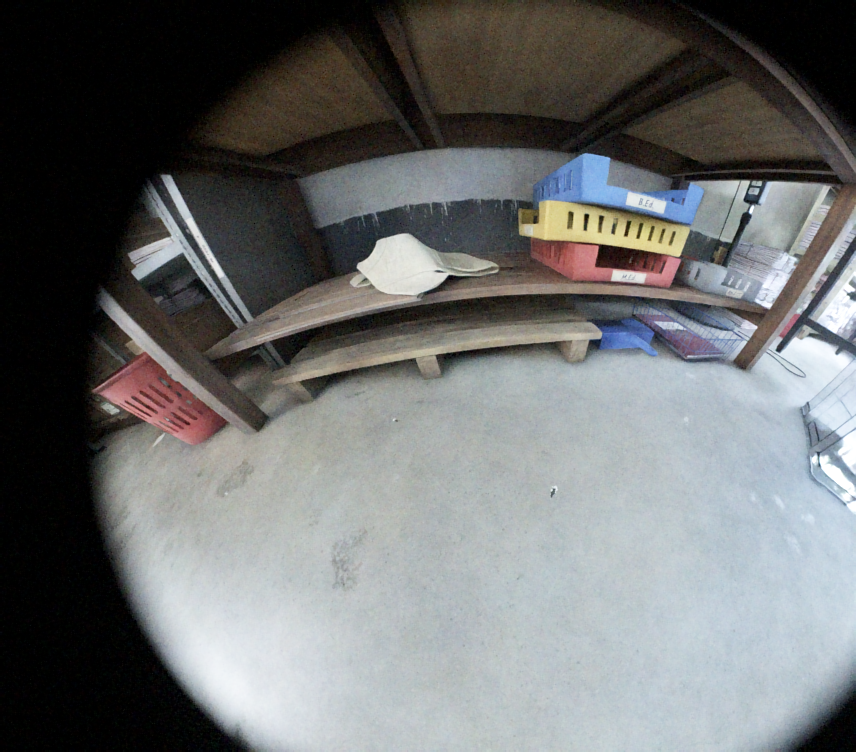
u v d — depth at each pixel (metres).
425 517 0.276
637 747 0.091
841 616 0.116
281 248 0.477
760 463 0.322
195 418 0.357
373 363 0.423
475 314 0.574
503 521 0.278
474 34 0.106
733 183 0.606
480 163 0.549
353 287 0.358
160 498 0.202
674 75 0.128
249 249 0.360
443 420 0.406
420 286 0.313
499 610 0.200
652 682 0.135
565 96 0.244
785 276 0.663
